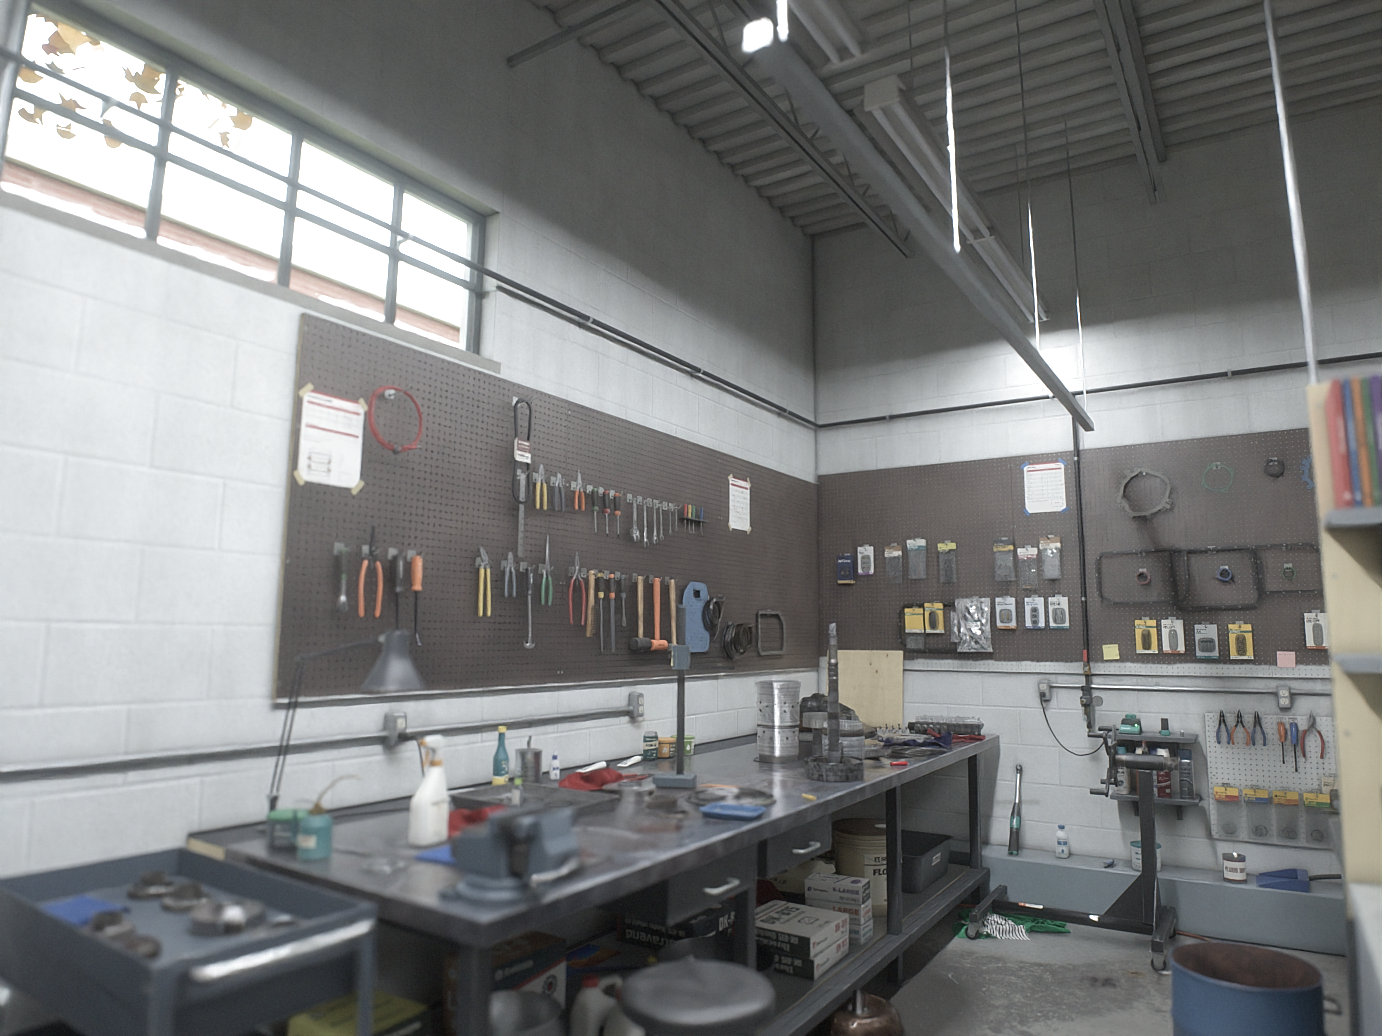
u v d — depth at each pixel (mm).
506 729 3256
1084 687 4525
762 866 2609
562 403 3624
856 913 3426
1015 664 4849
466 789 2936
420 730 2900
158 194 2393
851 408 5616
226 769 2364
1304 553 4164
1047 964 3703
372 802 2738
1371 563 1897
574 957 3248
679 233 4517
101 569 2136
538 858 1728
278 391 2579
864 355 5612
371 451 2819
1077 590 4720
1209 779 4265
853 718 4635
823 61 2689
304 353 2638
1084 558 4721
